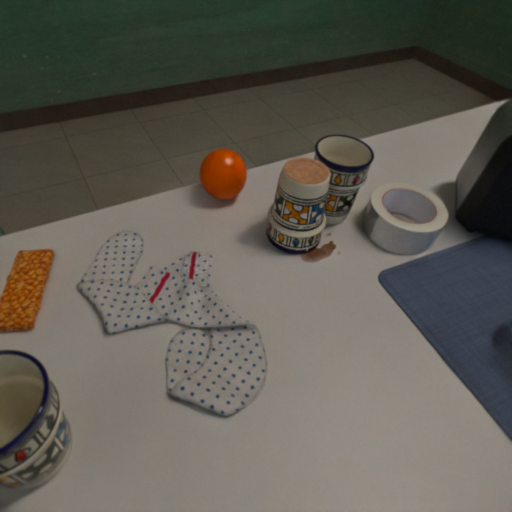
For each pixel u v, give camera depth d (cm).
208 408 39.7
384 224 56.2
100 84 216.8
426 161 76.0
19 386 33.7
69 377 41.8
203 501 34.8
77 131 212.8
